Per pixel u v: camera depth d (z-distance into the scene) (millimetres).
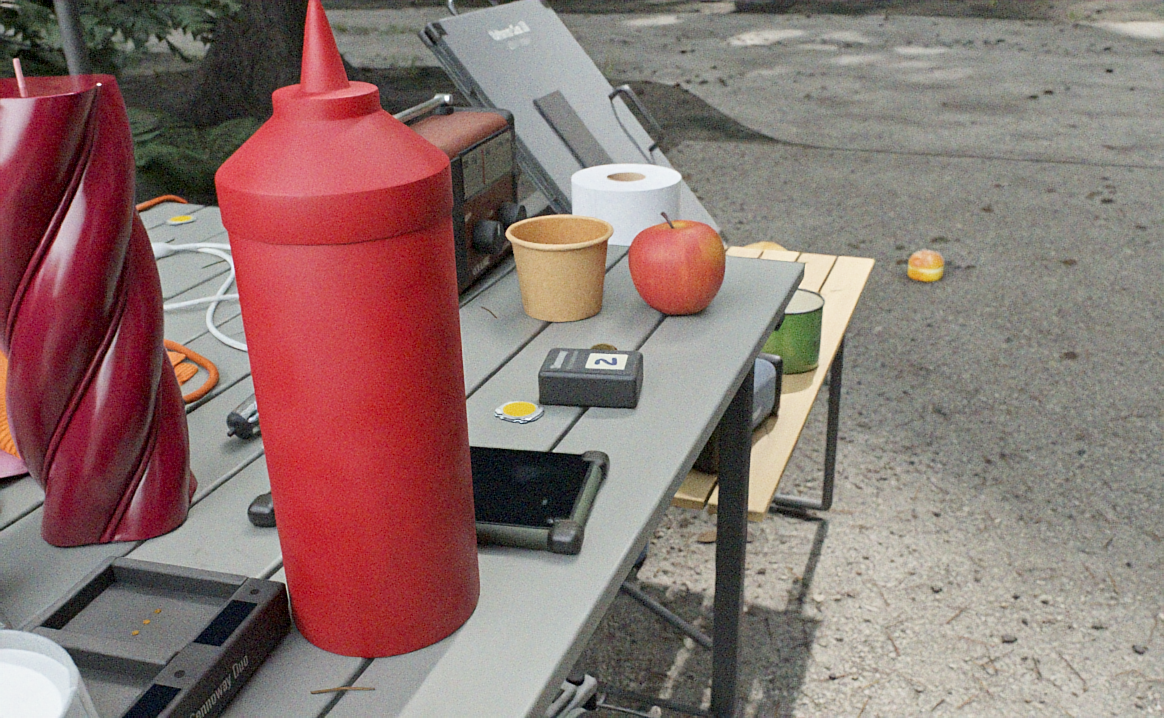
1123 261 3018
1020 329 2578
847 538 1771
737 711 985
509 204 819
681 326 719
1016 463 1986
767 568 1698
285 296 353
